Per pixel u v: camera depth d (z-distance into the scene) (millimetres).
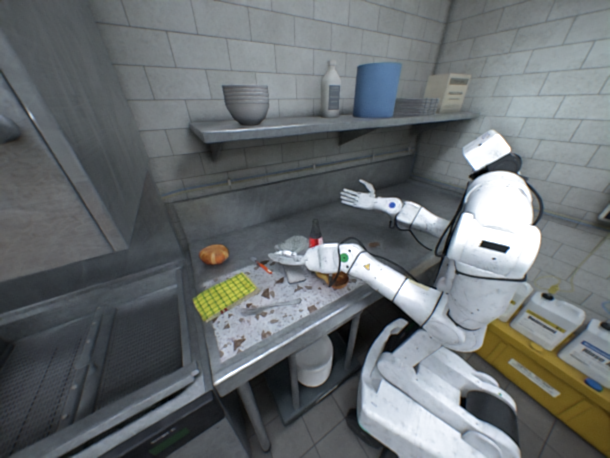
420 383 845
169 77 751
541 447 1018
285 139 1082
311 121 813
